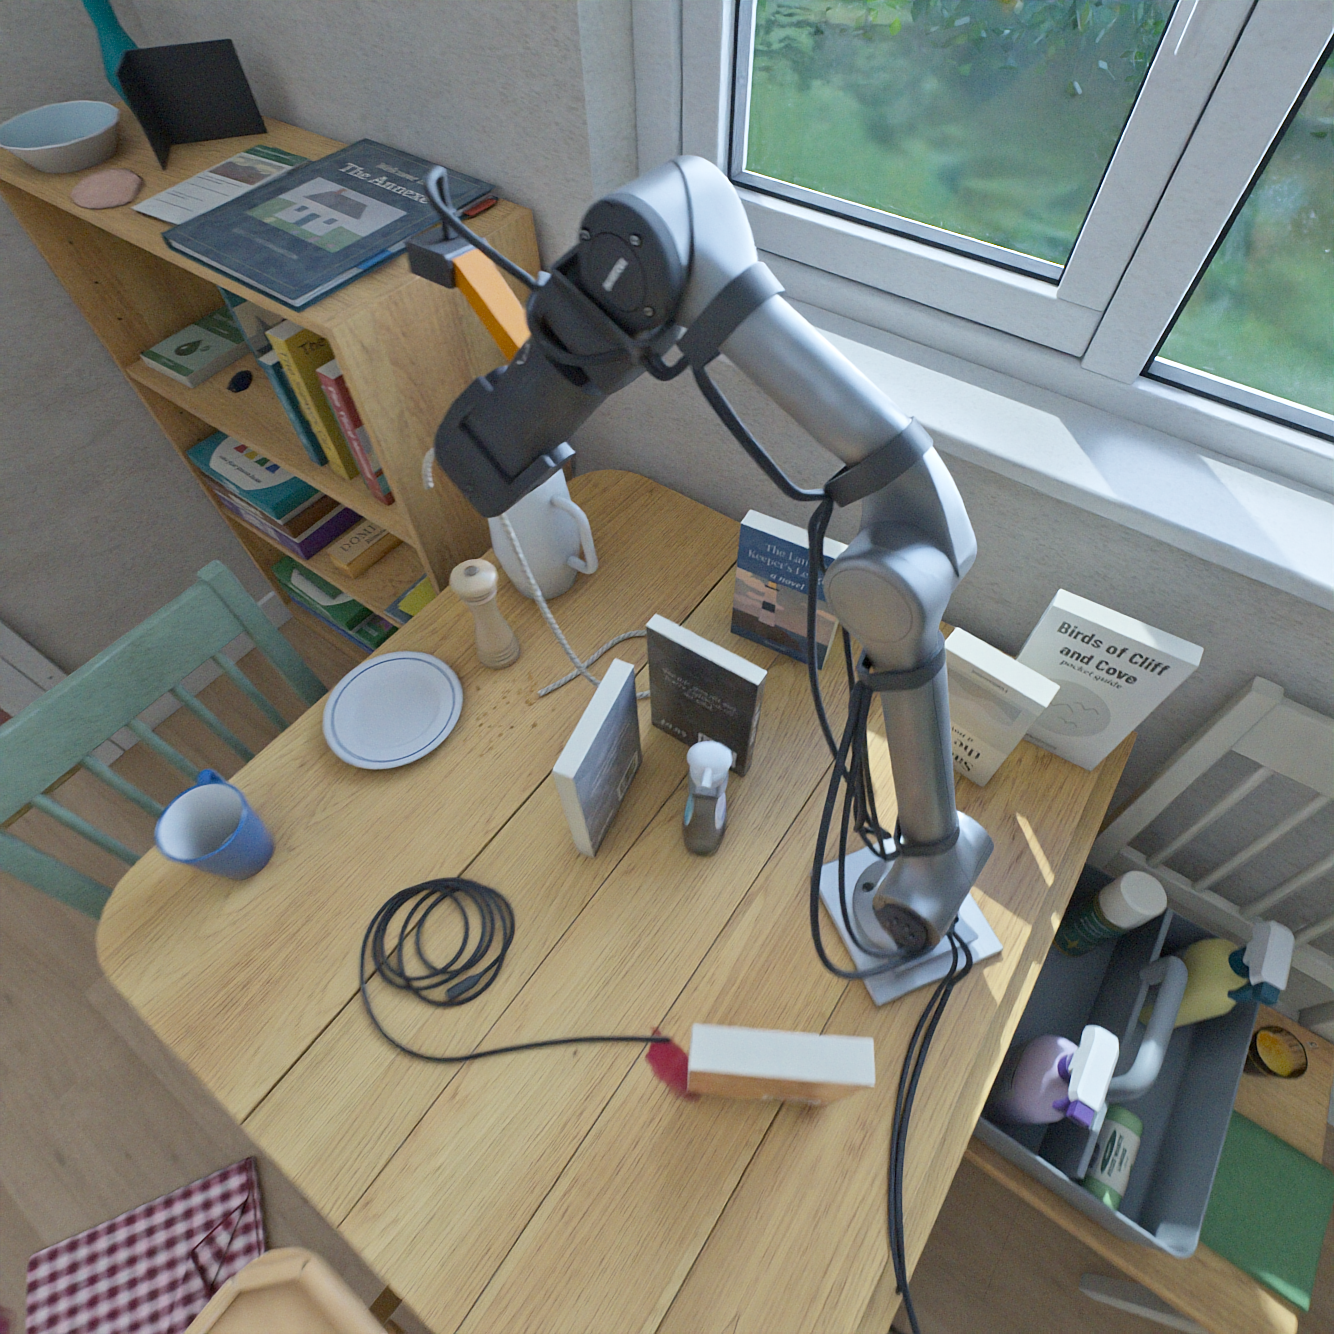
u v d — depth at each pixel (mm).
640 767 863
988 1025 707
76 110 1044
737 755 819
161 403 1390
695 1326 587
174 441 1443
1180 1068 939
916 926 633
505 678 934
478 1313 593
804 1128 662
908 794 566
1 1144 1290
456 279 531
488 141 909
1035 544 849
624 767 796
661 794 844
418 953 745
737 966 740
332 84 995
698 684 754
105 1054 1370
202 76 992
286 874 797
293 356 965
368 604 1433
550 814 832
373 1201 635
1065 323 759
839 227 832
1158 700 727
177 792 1666
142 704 847
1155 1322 1144
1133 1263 835
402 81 922
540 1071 689
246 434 1203
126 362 1308
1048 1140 883
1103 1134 872
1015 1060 860
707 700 768
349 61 949
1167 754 948
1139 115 613
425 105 927
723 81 799
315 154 1019
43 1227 1224
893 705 503
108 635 1570
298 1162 651
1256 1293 818
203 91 1005
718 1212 628
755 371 390
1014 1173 884
